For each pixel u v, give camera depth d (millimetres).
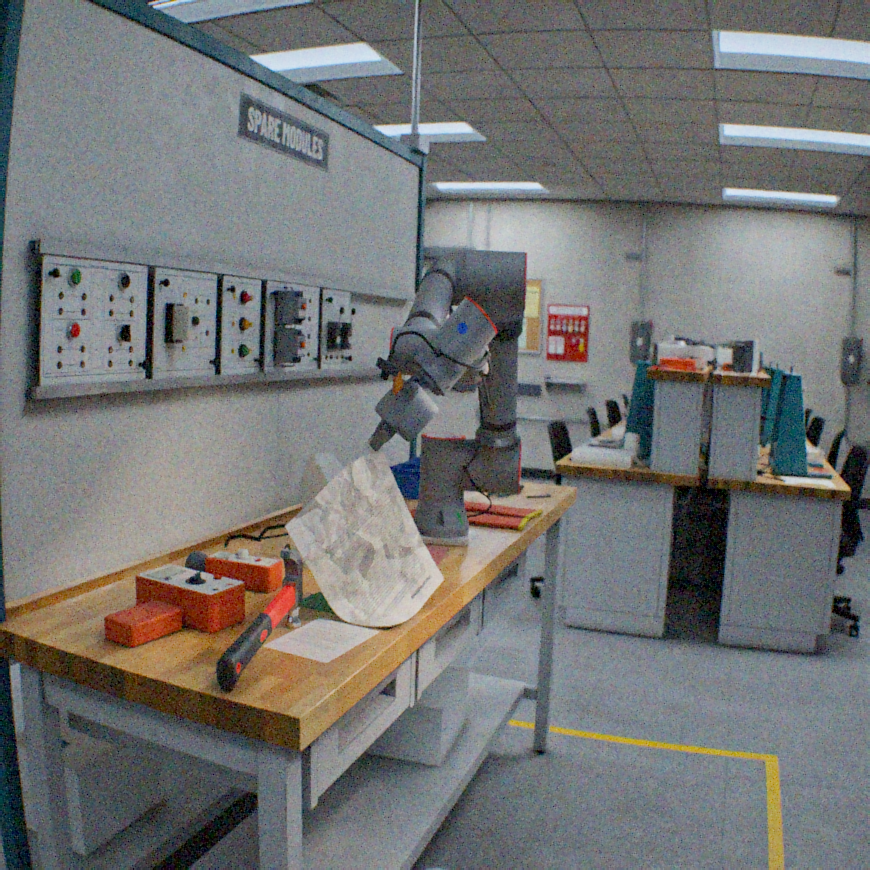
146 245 1729
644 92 5012
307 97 2317
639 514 4431
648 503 4411
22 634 1321
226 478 2084
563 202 9284
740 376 4154
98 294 1555
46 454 1487
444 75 5004
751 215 8589
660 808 2707
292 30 4259
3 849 1436
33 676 1353
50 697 1355
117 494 1691
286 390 2346
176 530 1895
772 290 8566
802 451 4342
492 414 2087
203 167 1899
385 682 1535
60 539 1532
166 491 1853
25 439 1432
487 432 2114
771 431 5681
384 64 4980
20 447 1421
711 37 3935
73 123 1479
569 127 6077
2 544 1369
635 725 3370
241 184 2057
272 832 1199
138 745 1378
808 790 2756
